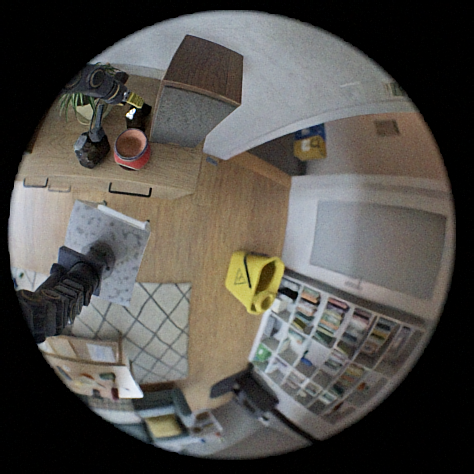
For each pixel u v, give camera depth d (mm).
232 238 1381
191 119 270
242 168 1312
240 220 1397
